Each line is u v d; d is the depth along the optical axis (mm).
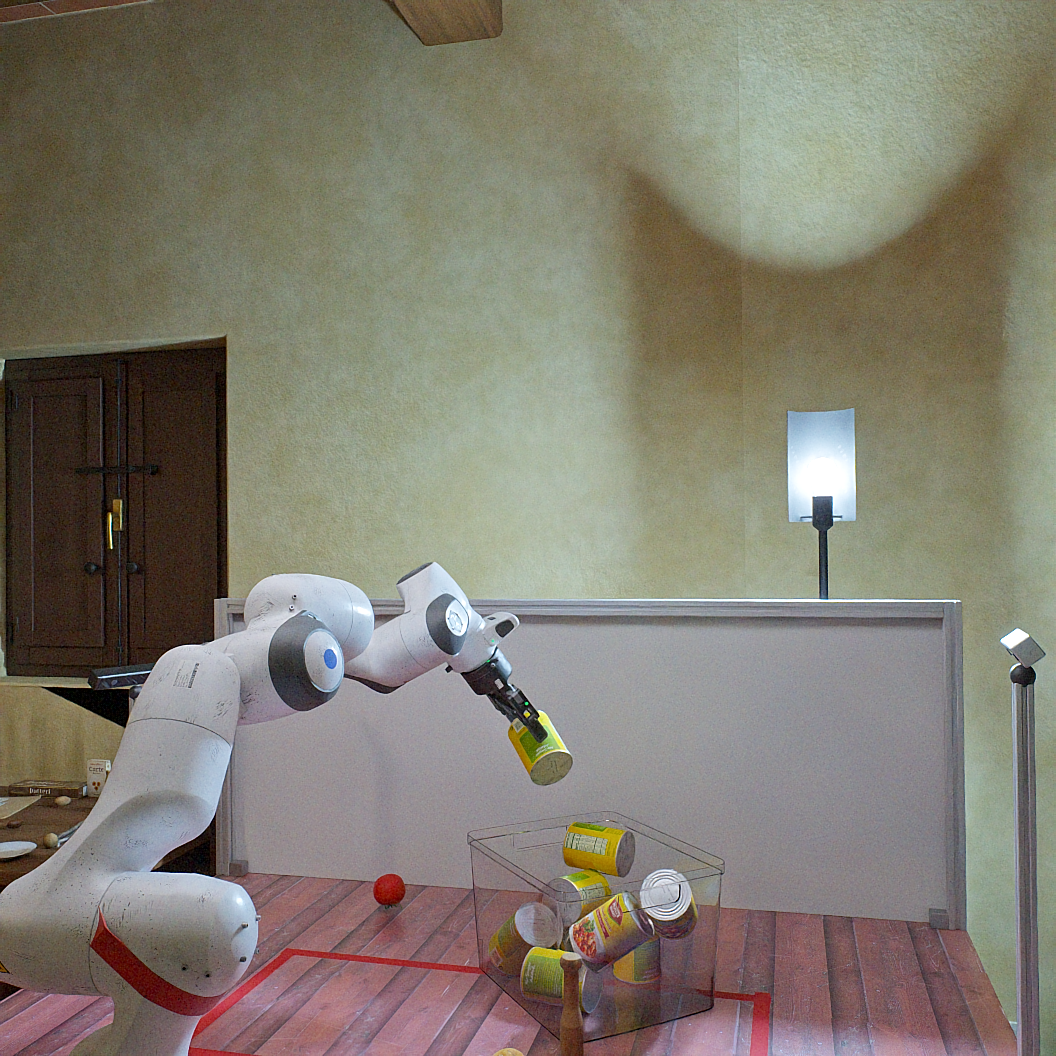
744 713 1938
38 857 2224
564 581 2554
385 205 2672
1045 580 2303
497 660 1648
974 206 2344
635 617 1989
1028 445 2313
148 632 2916
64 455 2993
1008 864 2314
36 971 919
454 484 2622
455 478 2621
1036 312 2312
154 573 2922
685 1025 1472
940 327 2358
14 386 3046
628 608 1969
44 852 2260
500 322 2598
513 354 2589
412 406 2650
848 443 2107
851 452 2099
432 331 2639
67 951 912
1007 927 2313
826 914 1899
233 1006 1548
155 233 2825
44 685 2895
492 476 2599
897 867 1870
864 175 2400
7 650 3061
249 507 2753
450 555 2622
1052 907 2292
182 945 904
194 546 2894
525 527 2578
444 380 2631
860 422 2397
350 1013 1521
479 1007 1536
